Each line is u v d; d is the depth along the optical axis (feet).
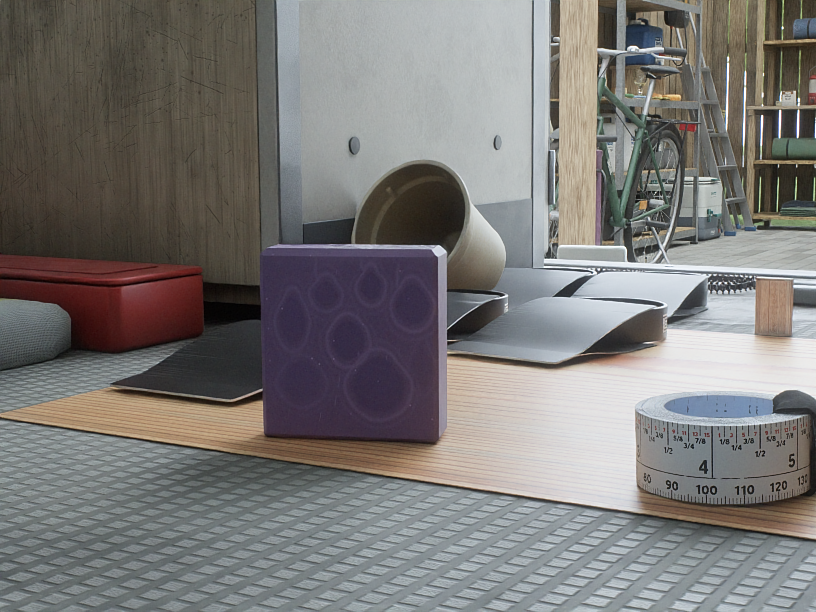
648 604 1.149
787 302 2.633
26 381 2.221
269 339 1.752
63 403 2.019
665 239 20.663
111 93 2.896
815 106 28.187
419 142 3.184
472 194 3.441
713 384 2.130
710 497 1.432
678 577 1.218
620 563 1.259
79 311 2.522
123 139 2.894
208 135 2.769
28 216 3.076
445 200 3.015
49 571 1.248
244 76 2.702
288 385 1.756
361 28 2.929
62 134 2.988
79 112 2.952
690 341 2.570
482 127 3.467
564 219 14.658
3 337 2.312
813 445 1.483
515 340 2.438
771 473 1.427
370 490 1.525
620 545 1.314
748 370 2.253
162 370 2.162
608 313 2.478
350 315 1.726
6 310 2.332
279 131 2.678
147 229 2.889
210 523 1.400
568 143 14.524
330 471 1.612
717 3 30.820
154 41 2.815
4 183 3.104
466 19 3.354
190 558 1.284
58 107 2.984
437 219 3.077
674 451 1.449
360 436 1.746
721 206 27.703
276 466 1.639
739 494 1.425
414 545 1.319
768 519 1.386
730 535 1.344
